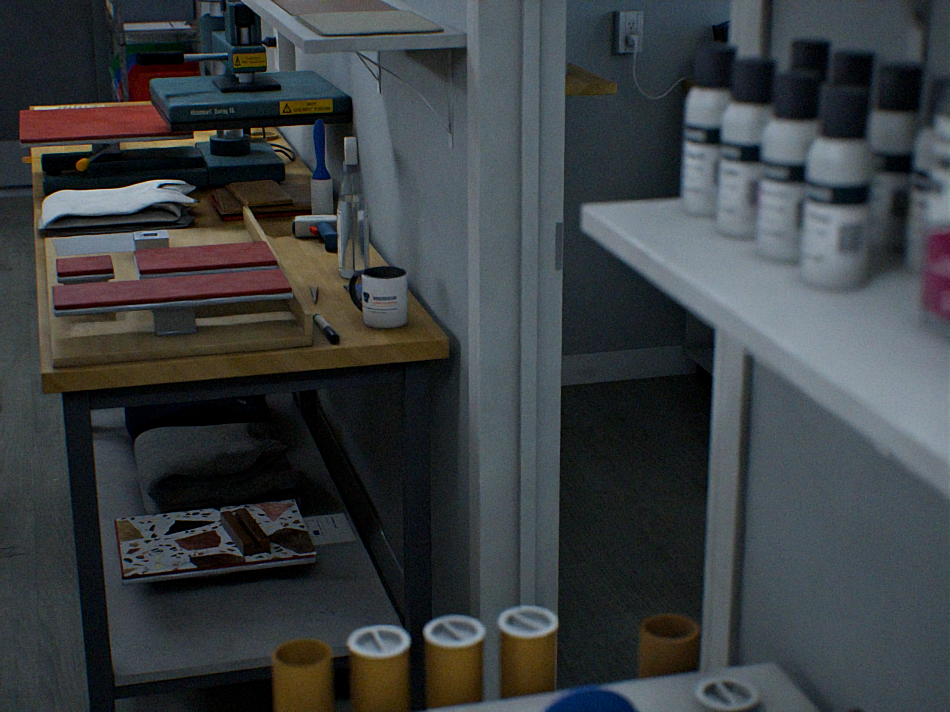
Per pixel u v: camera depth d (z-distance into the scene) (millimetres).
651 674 1600
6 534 3978
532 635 1536
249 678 3000
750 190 1257
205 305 2988
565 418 4728
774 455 1622
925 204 1156
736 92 1247
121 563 3186
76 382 2704
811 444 1538
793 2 1496
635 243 1264
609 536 3954
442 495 3111
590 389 4965
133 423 3872
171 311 2803
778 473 1616
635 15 4653
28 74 7470
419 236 3111
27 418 4743
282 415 4192
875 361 986
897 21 1318
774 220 1195
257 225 3395
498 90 2561
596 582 3718
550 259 2673
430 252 3032
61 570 3787
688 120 1328
